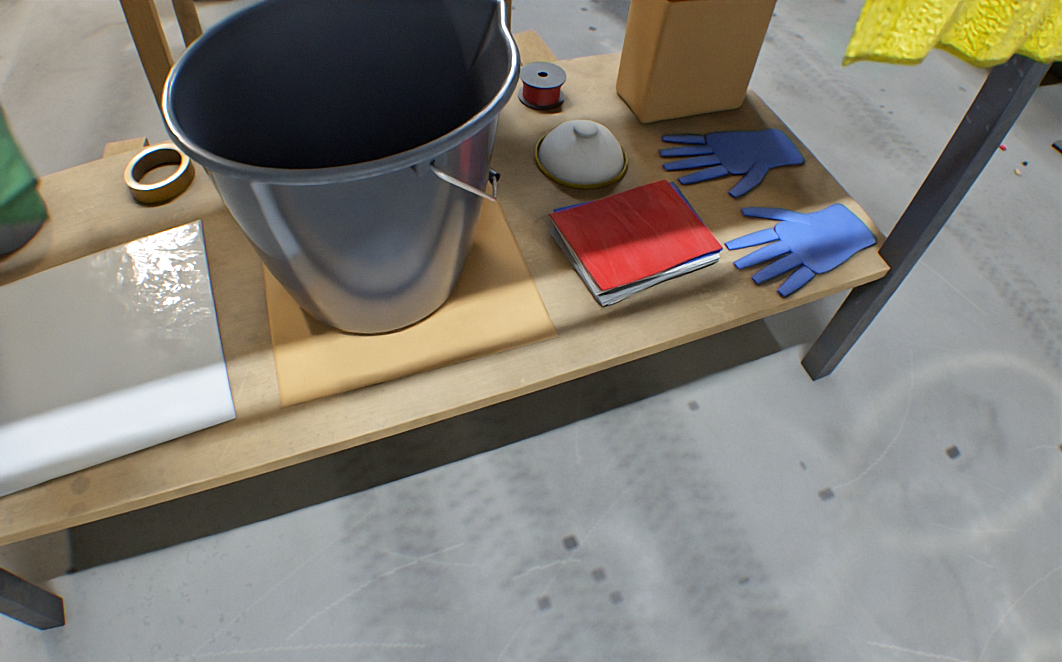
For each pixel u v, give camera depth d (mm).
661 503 893
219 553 796
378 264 554
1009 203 1375
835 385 1031
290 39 616
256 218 502
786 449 956
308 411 629
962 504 915
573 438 943
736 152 911
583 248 741
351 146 737
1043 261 1267
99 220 756
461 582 808
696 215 798
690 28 822
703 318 736
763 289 769
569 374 685
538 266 762
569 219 767
